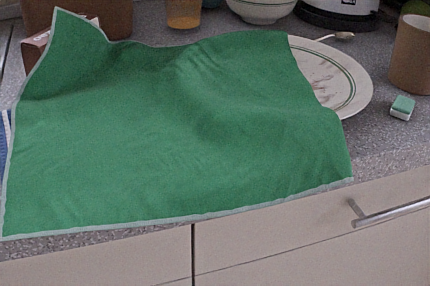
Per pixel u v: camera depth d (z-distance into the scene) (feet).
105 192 1.267
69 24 1.723
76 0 1.981
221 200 1.285
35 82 1.655
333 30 2.434
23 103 1.583
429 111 1.727
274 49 2.032
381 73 1.998
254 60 1.967
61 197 1.241
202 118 1.520
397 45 1.811
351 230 1.960
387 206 1.950
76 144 1.425
